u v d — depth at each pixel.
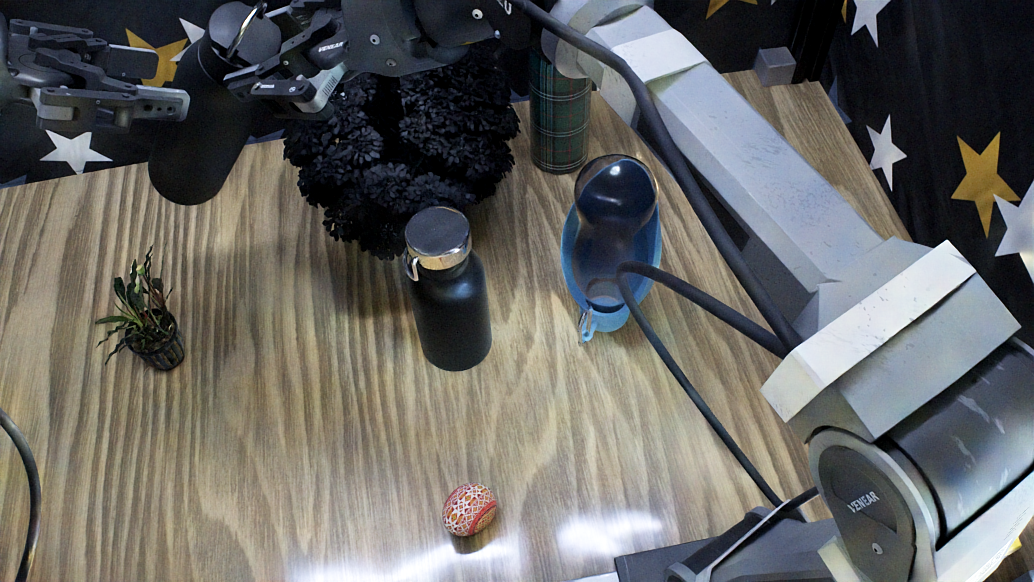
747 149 0.319
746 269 0.284
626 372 0.820
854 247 0.296
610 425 0.787
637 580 0.665
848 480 0.289
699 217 0.297
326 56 0.488
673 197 0.952
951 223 0.823
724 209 0.318
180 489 0.762
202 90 0.567
